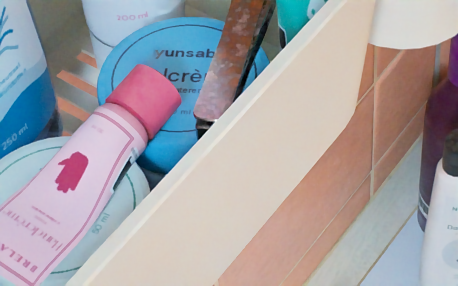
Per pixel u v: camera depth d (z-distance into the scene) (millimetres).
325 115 428
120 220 374
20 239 366
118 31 451
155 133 385
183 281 387
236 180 383
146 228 332
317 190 880
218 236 394
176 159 399
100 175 371
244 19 414
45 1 486
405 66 926
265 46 486
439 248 902
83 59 556
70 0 499
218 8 492
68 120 471
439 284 935
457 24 482
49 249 363
